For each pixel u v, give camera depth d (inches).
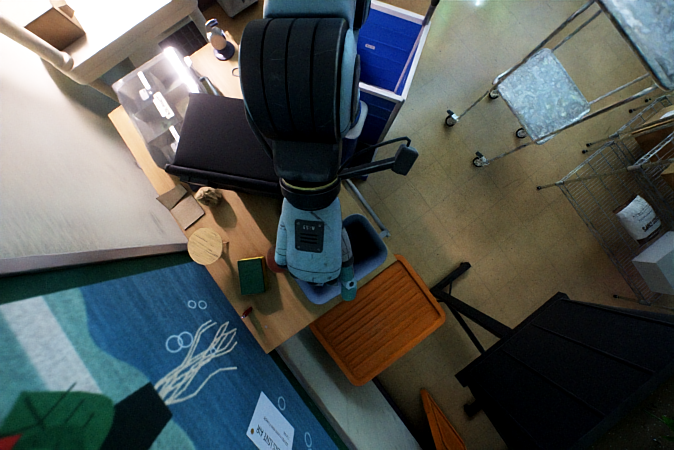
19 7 16.11
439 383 56.31
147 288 15.26
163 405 11.50
